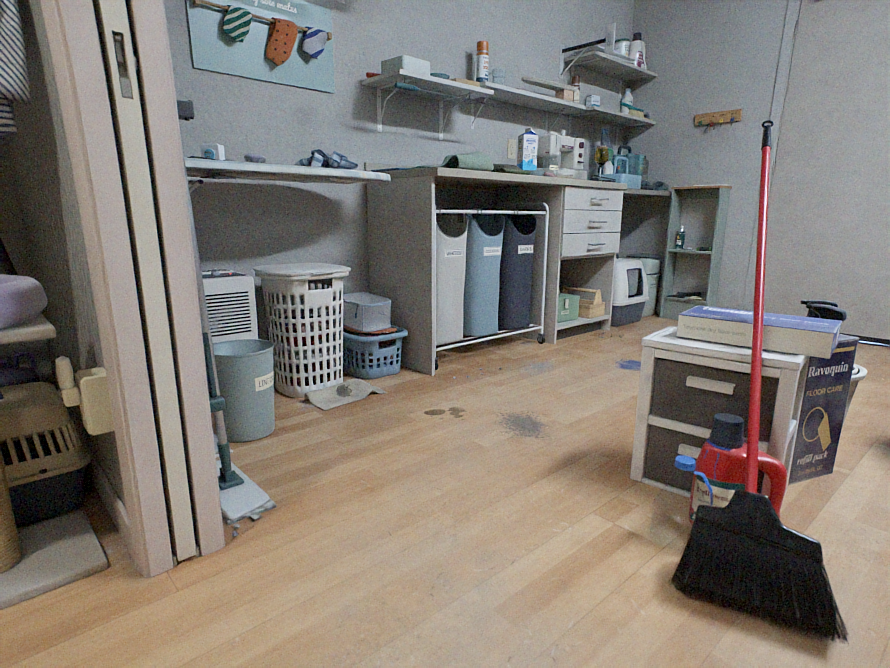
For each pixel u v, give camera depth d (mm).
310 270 2034
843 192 3139
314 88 2352
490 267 2731
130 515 1083
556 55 3398
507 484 1487
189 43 2009
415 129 2768
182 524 1119
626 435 1824
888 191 2995
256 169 1828
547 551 1192
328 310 2341
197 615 996
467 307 2751
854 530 1290
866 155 3040
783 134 3312
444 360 2728
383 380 2394
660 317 3922
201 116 2079
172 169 987
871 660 920
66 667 889
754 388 1195
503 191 3177
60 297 1442
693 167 3732
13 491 1234
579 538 1241
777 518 1036
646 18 3812
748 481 1097
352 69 2470
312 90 2359
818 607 937
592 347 3025
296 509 1350
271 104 2250
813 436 1493
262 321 2396
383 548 1198
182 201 1008
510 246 2829
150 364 1040
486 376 2468
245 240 2279
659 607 1026
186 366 1067
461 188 3024
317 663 892
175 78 1998
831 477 1547
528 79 3080
